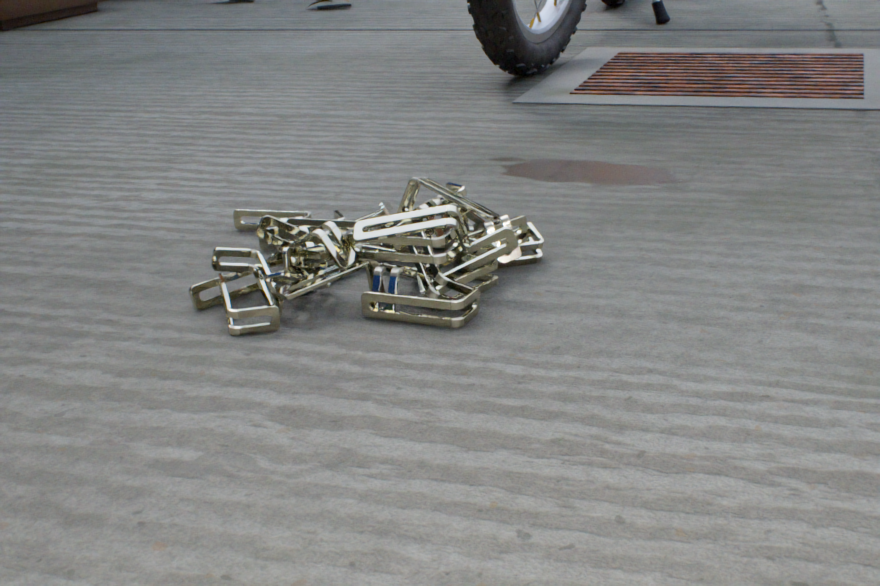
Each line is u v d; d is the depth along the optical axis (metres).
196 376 0.616
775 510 0.467
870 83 1.307
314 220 0.779
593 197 0.914
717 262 0.756
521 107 1.266
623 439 0.530
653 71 1.425
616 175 0.973
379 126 1.201
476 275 0.712
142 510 0.487
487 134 1.145
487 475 0.503
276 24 2.059
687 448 0.519
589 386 0.585
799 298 0.689
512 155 1.058
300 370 0.618
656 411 0.555
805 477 0.491
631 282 0.727
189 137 1.186
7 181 1.040
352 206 0.917
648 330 0.651
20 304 0.732
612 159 1.029
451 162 1.042
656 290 0.711
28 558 0.455
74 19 2.263
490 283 0.724
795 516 0.462
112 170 1.064
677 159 1.019
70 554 0.457
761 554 0.438
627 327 0.657
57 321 0.701
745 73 1.393
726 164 0.996
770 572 0.427
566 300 0.701
